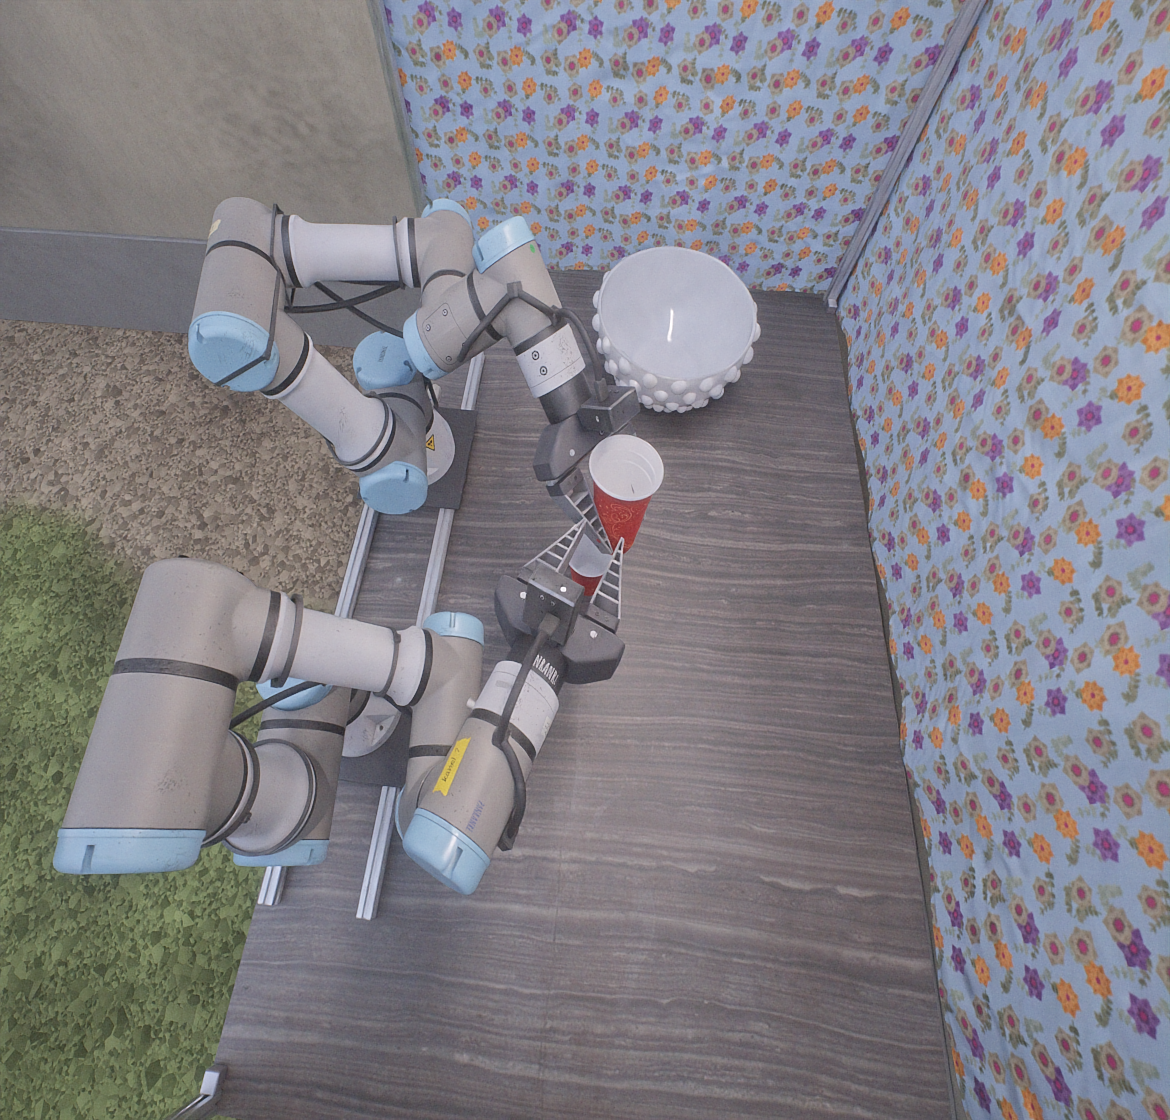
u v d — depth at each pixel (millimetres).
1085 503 504
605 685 781
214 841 381
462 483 882
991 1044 558
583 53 810
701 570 855
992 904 579
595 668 450
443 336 517
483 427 960
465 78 851
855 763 742
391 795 700
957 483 681
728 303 958
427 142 934
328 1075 602
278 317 509
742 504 904
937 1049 617
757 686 783
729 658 799
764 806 719
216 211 523
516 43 802
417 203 1005
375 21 775
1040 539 552
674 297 1009
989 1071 560
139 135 1592
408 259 554
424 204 1010
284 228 525
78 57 1427
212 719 340
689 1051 614
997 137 657
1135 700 437
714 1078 605
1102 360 493
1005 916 558
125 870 289
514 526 882
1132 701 439
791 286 1099
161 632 332
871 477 911
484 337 519
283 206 1747
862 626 821
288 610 394
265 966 641
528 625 420
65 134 1607
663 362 1007
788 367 1025
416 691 450
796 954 653
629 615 823
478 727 389
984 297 667
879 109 823
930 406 762
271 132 1553
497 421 966
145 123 1561
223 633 355
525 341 505
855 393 973
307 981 636
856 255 993
